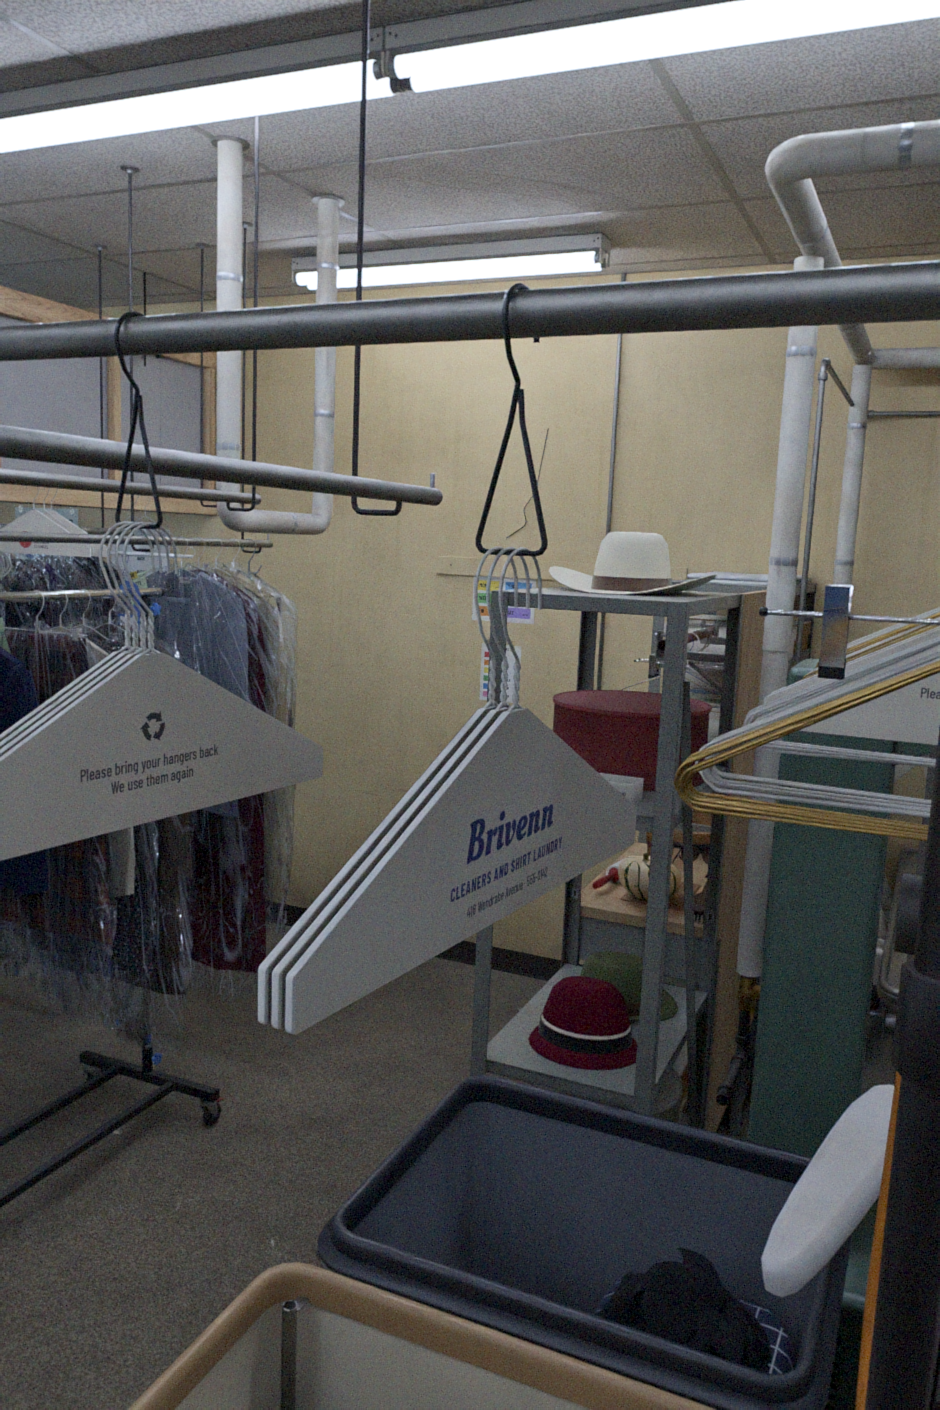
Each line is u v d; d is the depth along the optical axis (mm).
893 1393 610
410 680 4658
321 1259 1679
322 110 2631
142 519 5143
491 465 4383
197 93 2372
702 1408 1355
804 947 2154
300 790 4965
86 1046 3815
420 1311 1506
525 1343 1452
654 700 2483
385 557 4634
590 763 2324
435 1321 1495
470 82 2207
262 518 3120
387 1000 4301
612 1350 1489
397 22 2159
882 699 998
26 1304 2539
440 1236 2116
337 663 4798
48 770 745
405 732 4701
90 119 2505
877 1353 617
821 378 2764
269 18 2175
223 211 2868
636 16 2001
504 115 2615
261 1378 1588
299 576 4823
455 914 618
